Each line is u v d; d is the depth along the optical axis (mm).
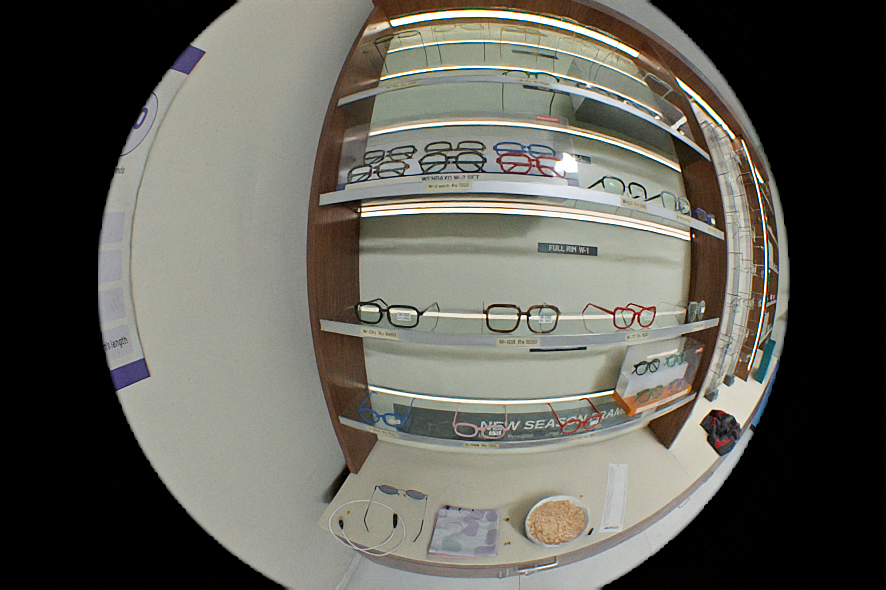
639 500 158
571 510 234
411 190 333
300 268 463
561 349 487
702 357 279
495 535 229
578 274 466
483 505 342
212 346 206
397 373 560
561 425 345
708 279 295
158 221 89
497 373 519
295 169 396
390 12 326
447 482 436
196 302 181
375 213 518
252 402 271
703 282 320
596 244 450
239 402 237
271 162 316
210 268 213
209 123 127
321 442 459
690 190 331
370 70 415
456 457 542
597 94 253
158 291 101
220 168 194
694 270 365
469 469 487
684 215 244
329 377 401
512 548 181
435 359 539
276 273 383
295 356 432
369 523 259
